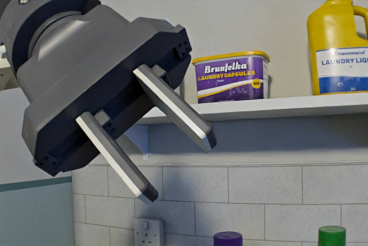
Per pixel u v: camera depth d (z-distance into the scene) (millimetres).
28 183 928
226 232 634
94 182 1065
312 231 788
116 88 194
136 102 214
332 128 794
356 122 770
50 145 186
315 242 782
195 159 939
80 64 190
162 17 1009
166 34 193
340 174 770
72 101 177
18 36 210
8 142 870
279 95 854
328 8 661
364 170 746
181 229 932
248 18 898
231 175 884
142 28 192
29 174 935
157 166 975
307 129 820
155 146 992
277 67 859
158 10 1017
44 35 208
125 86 198
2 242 816
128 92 212
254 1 893
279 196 828
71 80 185
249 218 856
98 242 1048
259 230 843
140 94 213
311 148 813
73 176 1103
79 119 185
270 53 869
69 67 195
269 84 866
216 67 745
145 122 902
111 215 1032
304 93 827
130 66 190
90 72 185
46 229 977
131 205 1003
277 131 851
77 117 187
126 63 187
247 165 868
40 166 192
